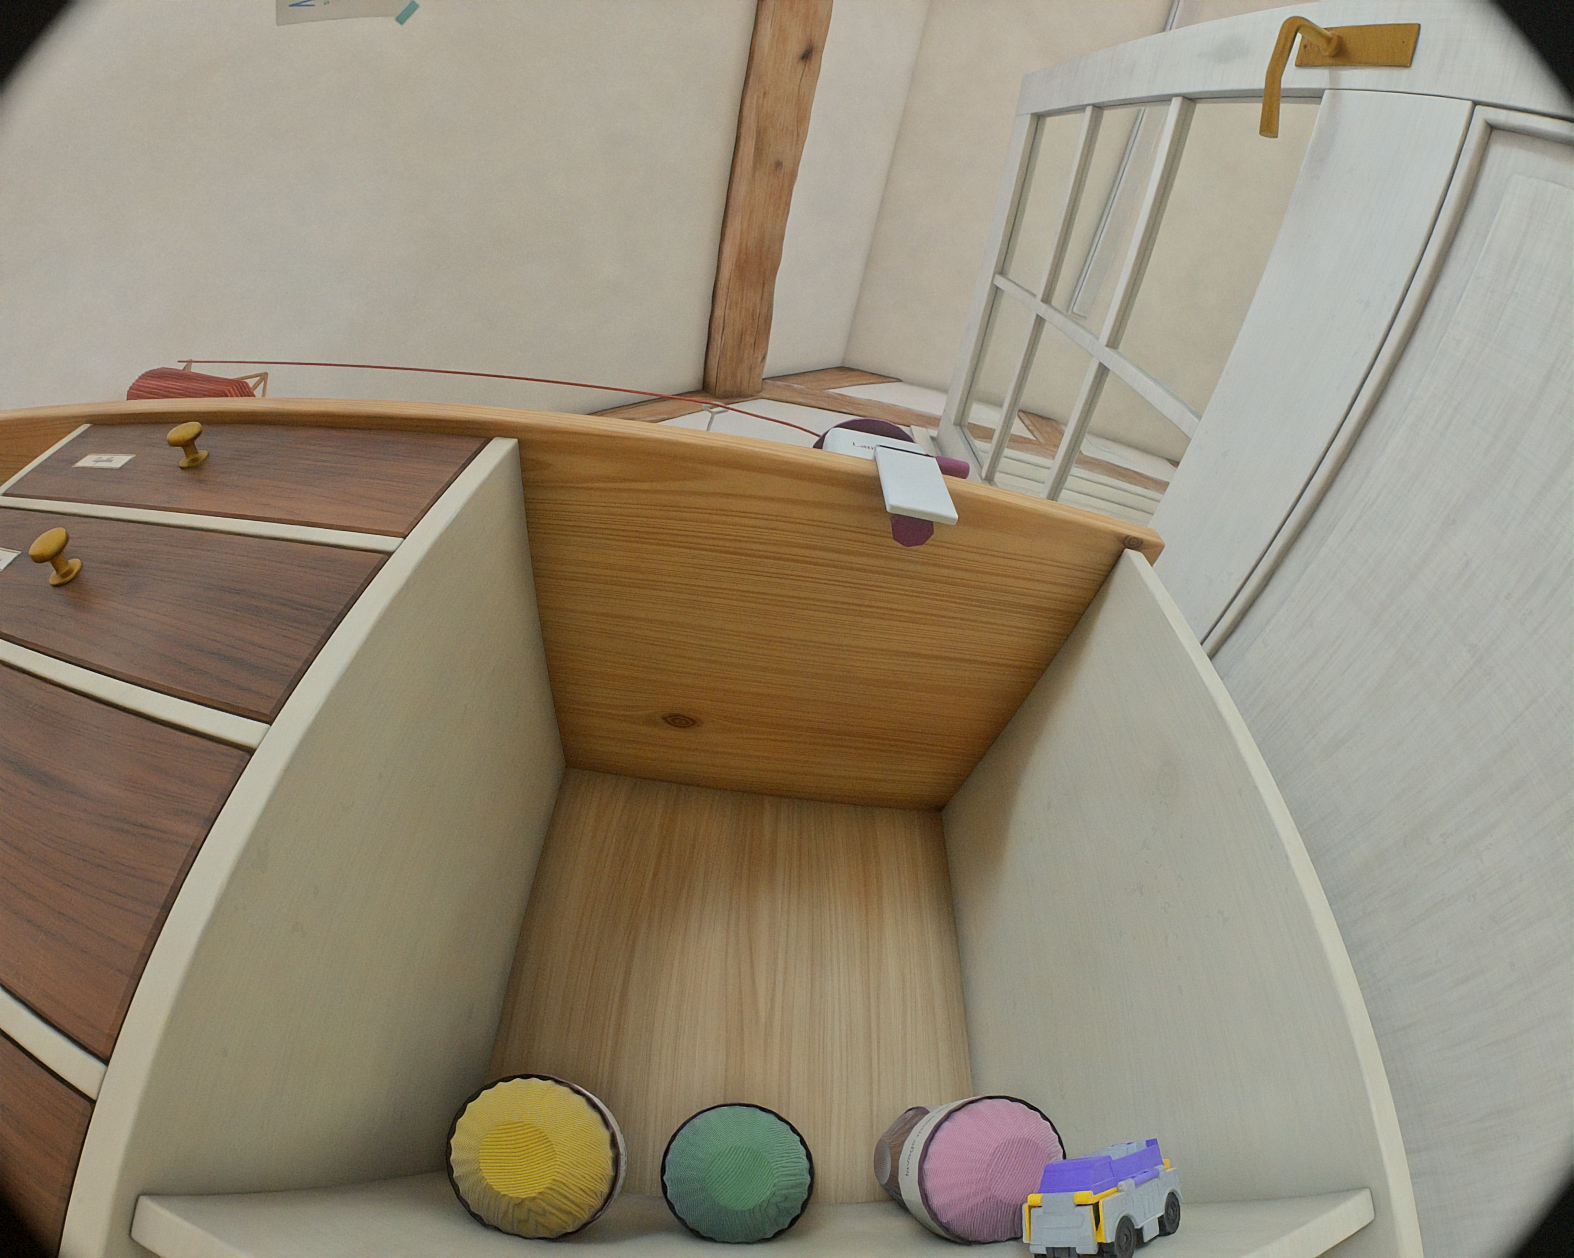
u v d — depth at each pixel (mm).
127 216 412
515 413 357
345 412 337
